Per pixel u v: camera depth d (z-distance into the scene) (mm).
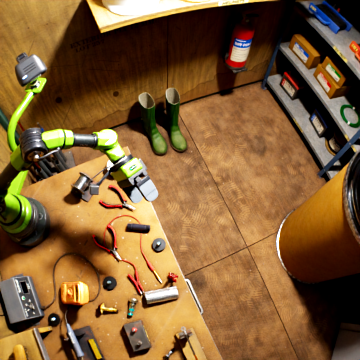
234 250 1875
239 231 1931
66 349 834
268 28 1800
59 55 1369
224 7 1505
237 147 2165
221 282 1793
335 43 1409
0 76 1278
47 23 1154
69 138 672
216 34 1705
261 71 2272
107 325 878
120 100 1935
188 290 934
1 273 923
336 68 1574
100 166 1098
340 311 1692
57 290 916
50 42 1264
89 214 1026
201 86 2163
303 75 1819
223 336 1654
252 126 2241
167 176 2064
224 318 1701
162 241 987
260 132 2222
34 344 695
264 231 1926
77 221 1015
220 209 1981
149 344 829
